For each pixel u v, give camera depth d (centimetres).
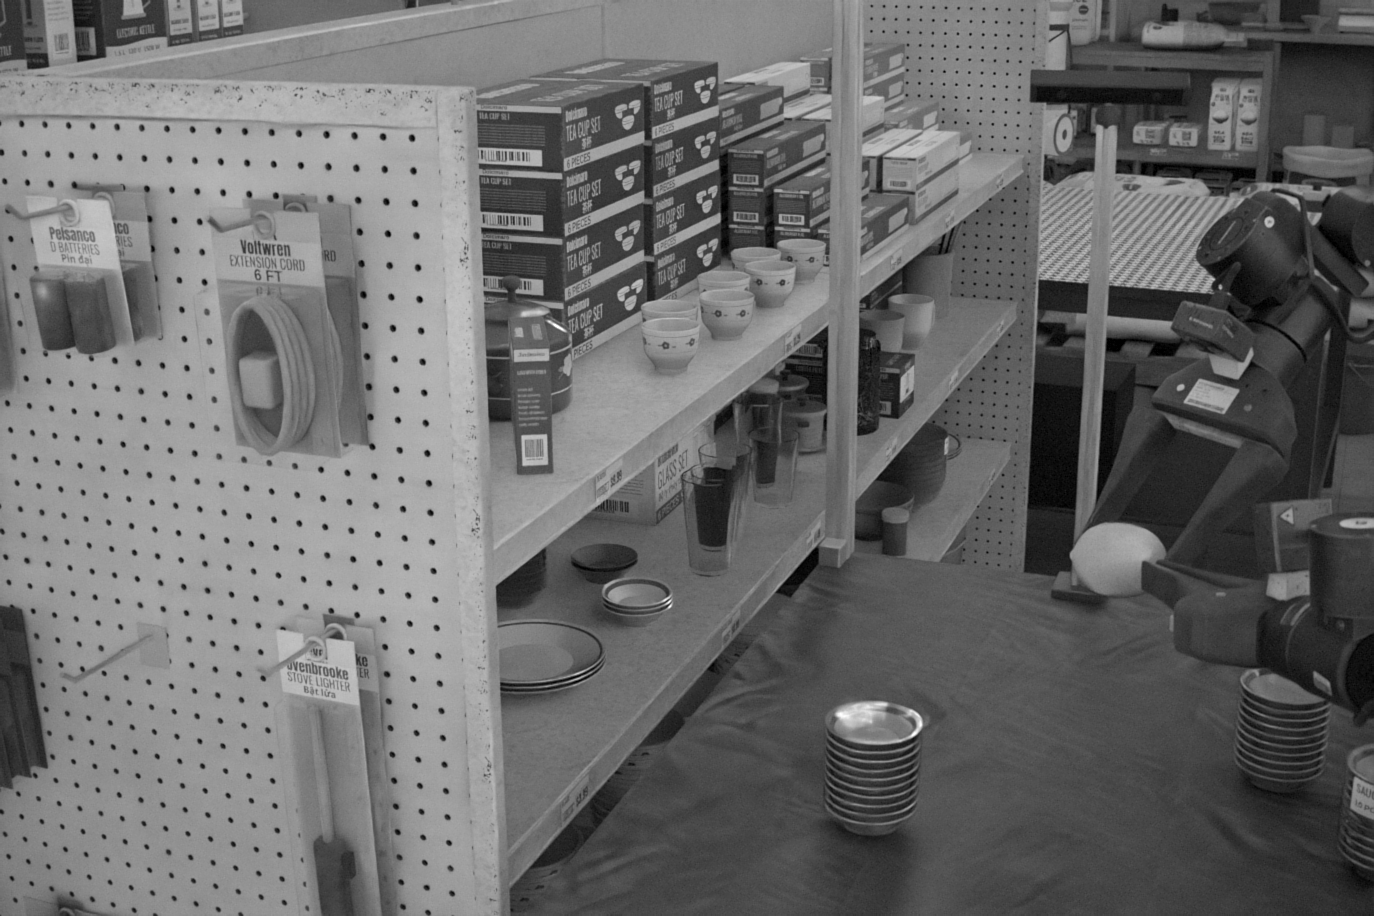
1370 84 923.1
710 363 212.5
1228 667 193.1
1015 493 383.7
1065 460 450.8
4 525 166.8
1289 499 390.8
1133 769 171.8
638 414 193.3
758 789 169.5
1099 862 155.8
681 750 177.2
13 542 167.0
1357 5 914.5
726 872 155.5
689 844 160.1
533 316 190.2
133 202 149.8
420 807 157.5
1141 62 760.5
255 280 142.0
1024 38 356.1
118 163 150.3
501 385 189.1
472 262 139.6
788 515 250.5
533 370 171.5
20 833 178.0
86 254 147.9
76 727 170.7
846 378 218.3
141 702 166.5
